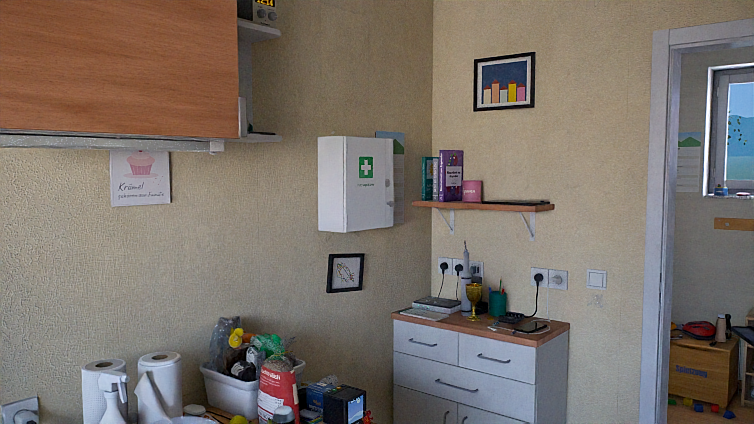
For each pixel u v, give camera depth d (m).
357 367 2.595
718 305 4.124
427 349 2.631
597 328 2.503
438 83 2.916
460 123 2.853
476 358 2.477
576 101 2.496
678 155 4.211
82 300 1.648
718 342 3.851
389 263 2.737
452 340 2.545
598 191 2.463
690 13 2.208
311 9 2.272
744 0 2.099
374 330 2.675
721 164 4.191
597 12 2.418
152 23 1.425
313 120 2.310
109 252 1.701
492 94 2.725
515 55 2.631
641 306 2.386
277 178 2.181
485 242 2.810
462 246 2.891
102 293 1.691
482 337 2.452
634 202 2.376
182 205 1.878
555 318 2.616
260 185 2.121
